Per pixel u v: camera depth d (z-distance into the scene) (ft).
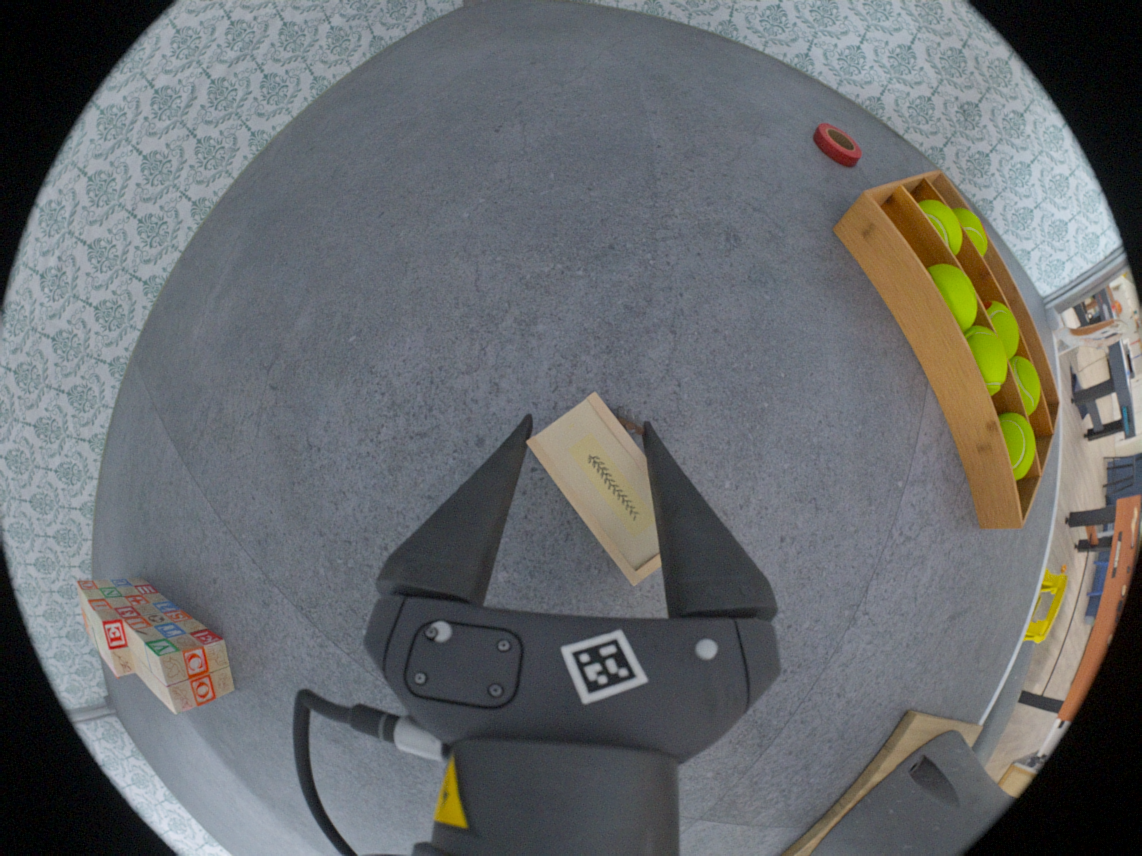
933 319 0.677
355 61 1.112
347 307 0.857
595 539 0.745
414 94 1.041
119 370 0.838
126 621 0.421
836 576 0.707
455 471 0.776
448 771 0.182
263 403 0.819
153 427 0.827
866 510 0.731
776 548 0.727
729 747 0.638
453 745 0.206
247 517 0.765
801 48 0.940
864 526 0.724
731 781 0.613
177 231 0.878
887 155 0.966
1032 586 0.605
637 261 0.852
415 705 0.224
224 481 0.784
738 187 0.898
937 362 0.723
